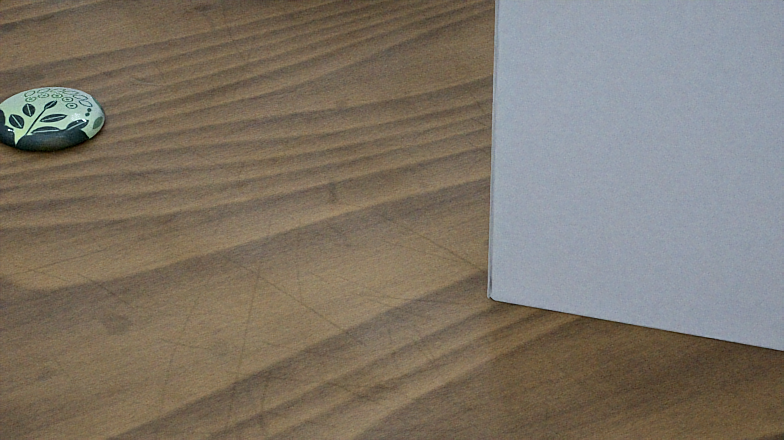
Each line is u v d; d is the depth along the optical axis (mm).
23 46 459
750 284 354
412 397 349
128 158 417
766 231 348
